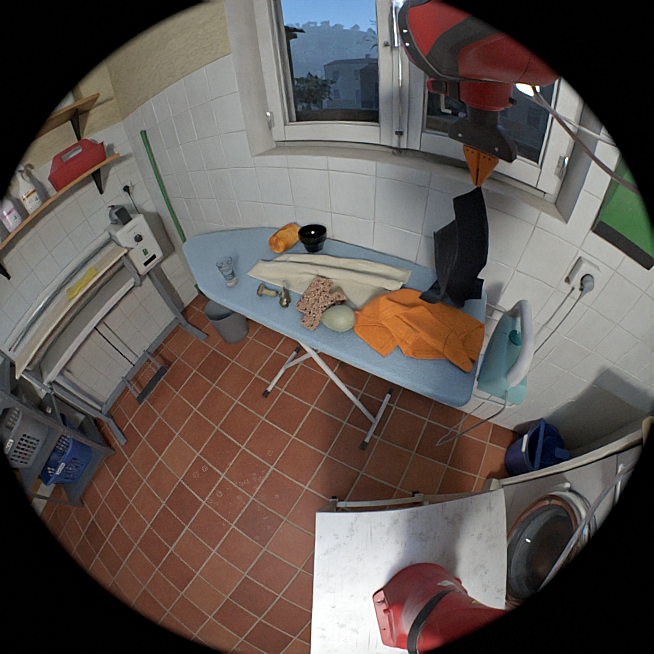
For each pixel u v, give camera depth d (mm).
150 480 1060
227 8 277
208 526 923
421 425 1222
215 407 1372
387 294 573
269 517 974
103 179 905
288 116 660
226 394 1427
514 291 609
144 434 1248
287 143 775
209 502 1012
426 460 1098
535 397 832
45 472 707
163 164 963
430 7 66
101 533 757
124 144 903
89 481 978
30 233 610
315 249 747
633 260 273
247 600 656
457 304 533
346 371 1473
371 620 235
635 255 254
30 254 650
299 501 1027
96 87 518
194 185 989
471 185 481
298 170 706
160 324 1738
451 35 77
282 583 736
